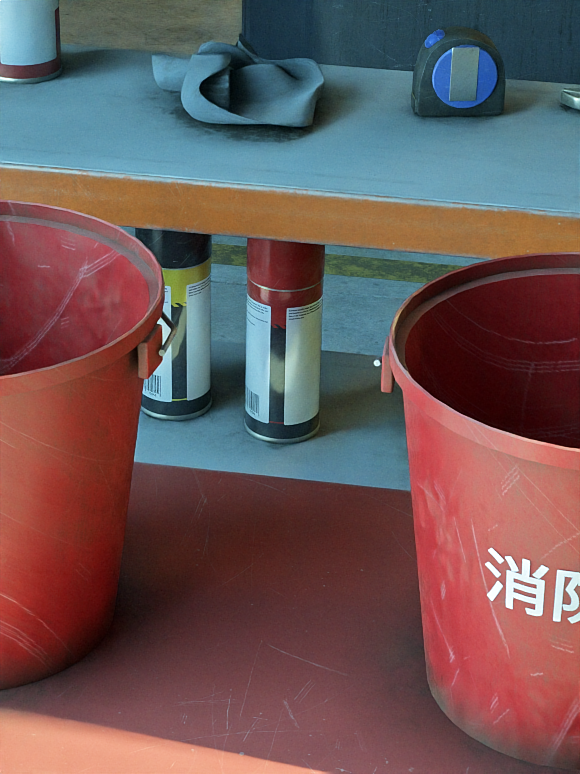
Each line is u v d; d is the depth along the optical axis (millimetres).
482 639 1255
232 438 1710
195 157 1530
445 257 3060
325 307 2902
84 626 1360
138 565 1477
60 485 1266
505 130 1594
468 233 1478
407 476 1662
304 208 1489
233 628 1411
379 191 1482
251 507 1550
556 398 1393
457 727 1321
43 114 1600
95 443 1271
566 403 1395
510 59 3078
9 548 1274
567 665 1234
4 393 1193
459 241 1482
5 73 1656
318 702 1341
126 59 1716
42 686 1349
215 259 3033
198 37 3911
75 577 1324
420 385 1310
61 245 1406
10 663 1332
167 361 1706
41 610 1318
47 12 1640
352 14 3084
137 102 1628
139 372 1271
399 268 3021
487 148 1560
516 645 1239
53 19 1650
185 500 1557
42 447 1239
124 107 1618
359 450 1697
